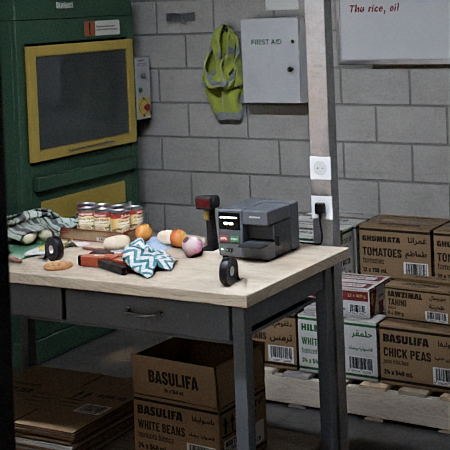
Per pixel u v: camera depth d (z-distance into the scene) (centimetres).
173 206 664.1
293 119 621.4
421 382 471.9
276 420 482.7
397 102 590.4
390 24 588.6
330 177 399.2
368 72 597.6
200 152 652.8
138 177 645.2
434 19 576.5
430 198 584.4
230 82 624.7
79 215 426.3
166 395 378.7
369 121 598.9
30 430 392.6
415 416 468.5
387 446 451.3
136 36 670.7
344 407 405.7
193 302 352.5
